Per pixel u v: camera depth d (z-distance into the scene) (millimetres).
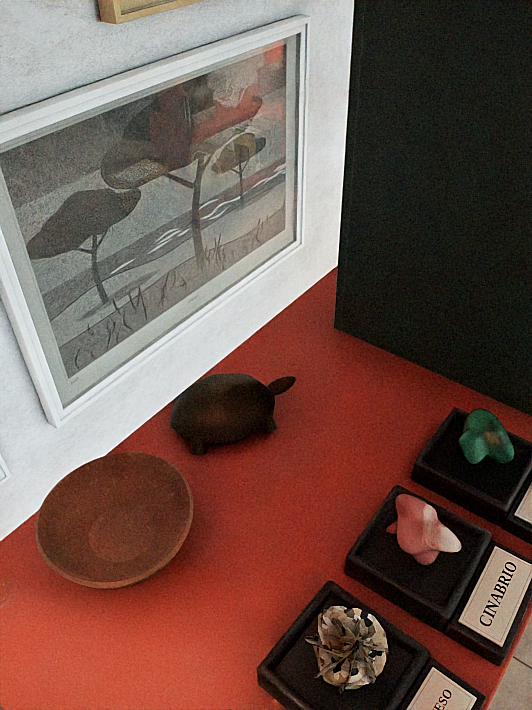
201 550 386
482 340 457
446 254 435
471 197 399
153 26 1571
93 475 407
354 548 363
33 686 324
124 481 411
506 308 428
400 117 399
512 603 339
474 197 398
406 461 436
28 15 1294
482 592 345
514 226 391
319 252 2830
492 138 368
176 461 442
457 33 347
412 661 313
